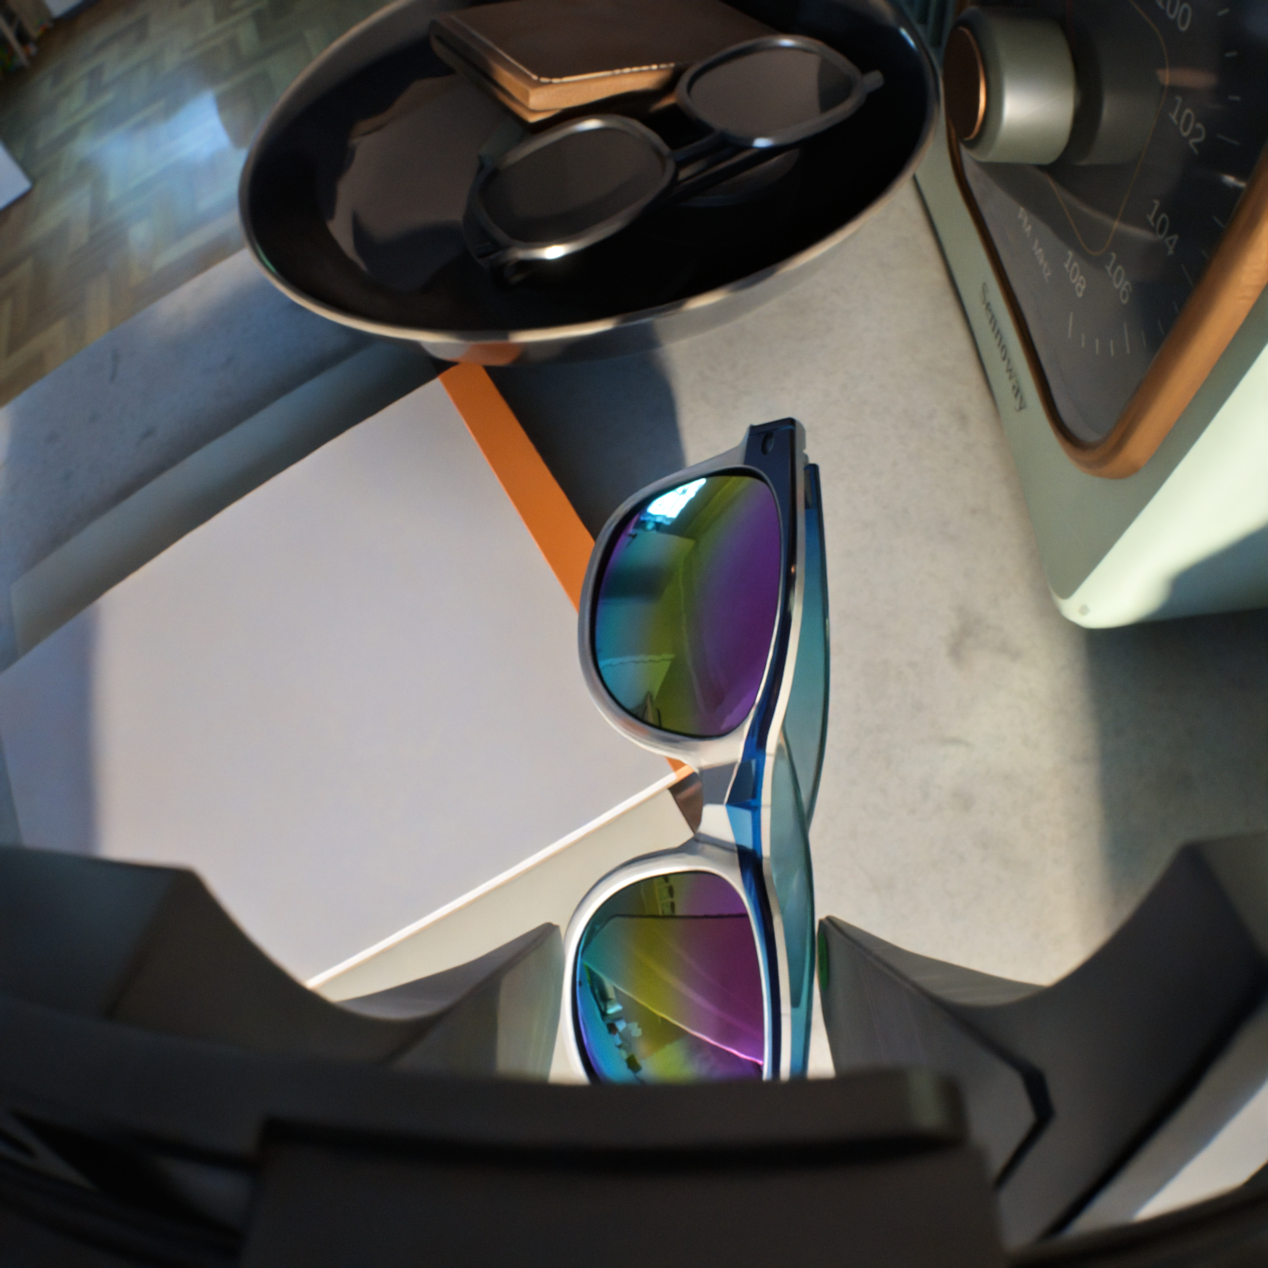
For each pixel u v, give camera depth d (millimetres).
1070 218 158
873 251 278
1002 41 122
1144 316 136
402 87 293
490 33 231
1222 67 90
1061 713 212
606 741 208
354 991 201
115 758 224
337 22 2044
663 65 221
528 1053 115
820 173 260
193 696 228
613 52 226
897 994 91
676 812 209
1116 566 170
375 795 210
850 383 258
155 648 235
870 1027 104
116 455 291
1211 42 90
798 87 216
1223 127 95
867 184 238
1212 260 102
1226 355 113
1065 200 158
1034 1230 52
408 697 219
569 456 260
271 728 221
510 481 239
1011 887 198
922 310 266
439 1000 87
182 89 2057
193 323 312
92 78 2283
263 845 209
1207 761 201
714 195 230
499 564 230
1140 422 138
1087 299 159
